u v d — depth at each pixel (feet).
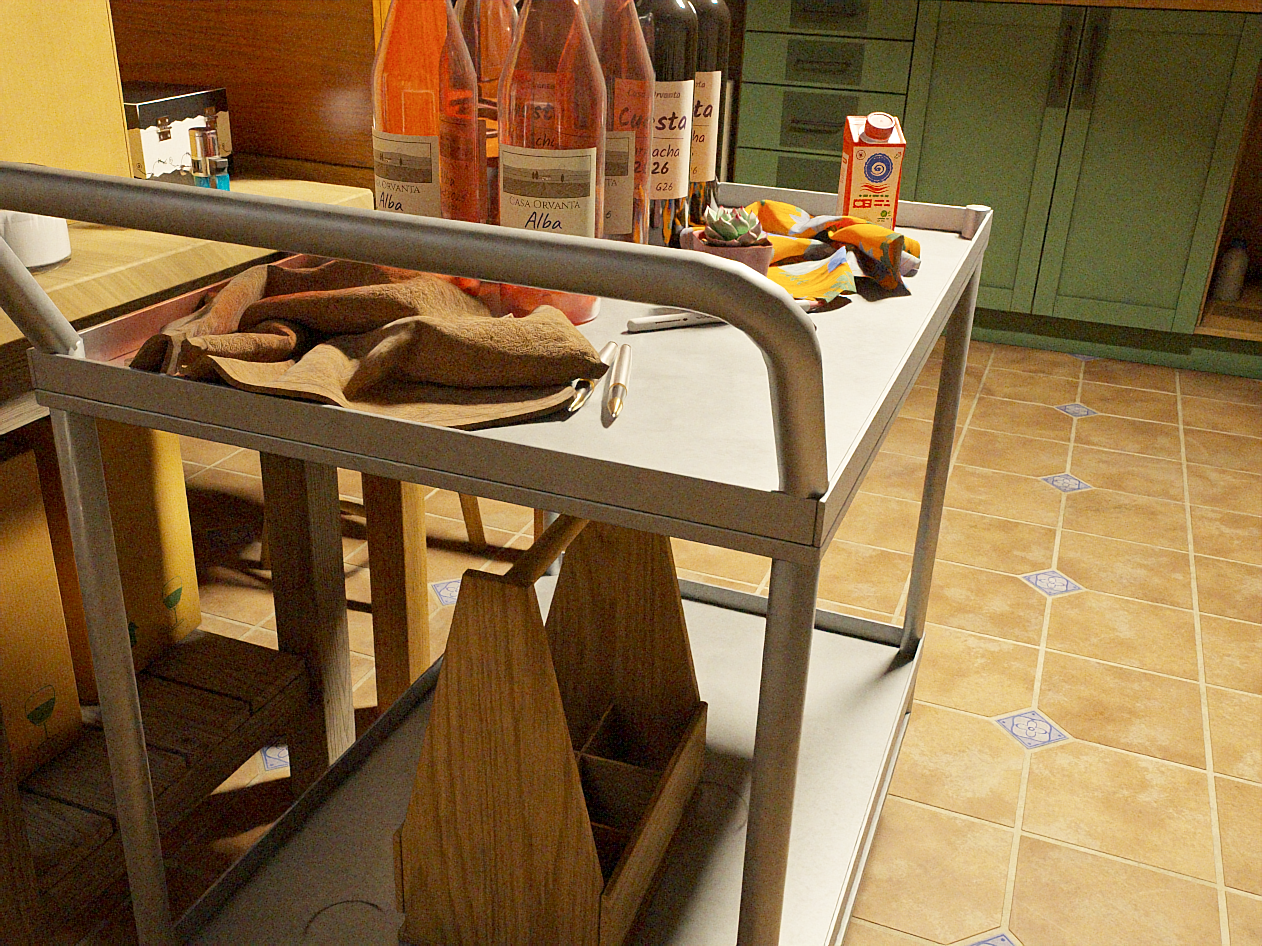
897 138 3.730
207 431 2.313
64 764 3.906
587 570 3.650
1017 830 4.851
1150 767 5.252
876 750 4.111
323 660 4.541
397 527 4.873
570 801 2.879
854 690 4.434
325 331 2.652
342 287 2.678
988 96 9.844
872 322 3.070
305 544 4.332
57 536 3.953
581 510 2.063
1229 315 10.282
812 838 3.699
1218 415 9.261
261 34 4.177
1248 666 6.025
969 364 10.199
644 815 3.230
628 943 3.250
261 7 4.138
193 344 2.269
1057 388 9.706
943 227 4.078
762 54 10.347
